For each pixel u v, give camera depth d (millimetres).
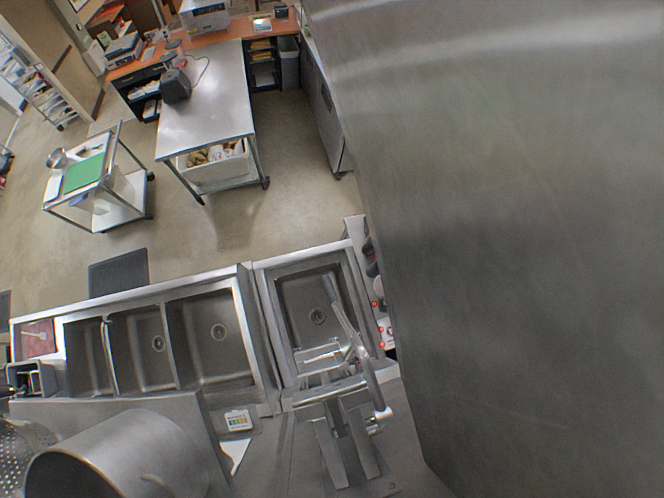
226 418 696
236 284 1244
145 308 1224
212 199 2304
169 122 1494
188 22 1647
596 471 62
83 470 205
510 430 145
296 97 2843
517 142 114
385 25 193
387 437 503
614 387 65
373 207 381
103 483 225
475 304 188
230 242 2188
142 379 1195
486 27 99
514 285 141
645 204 52
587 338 85
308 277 1516
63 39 1592
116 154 2380
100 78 2550
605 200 70
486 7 91
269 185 2406
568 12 53
